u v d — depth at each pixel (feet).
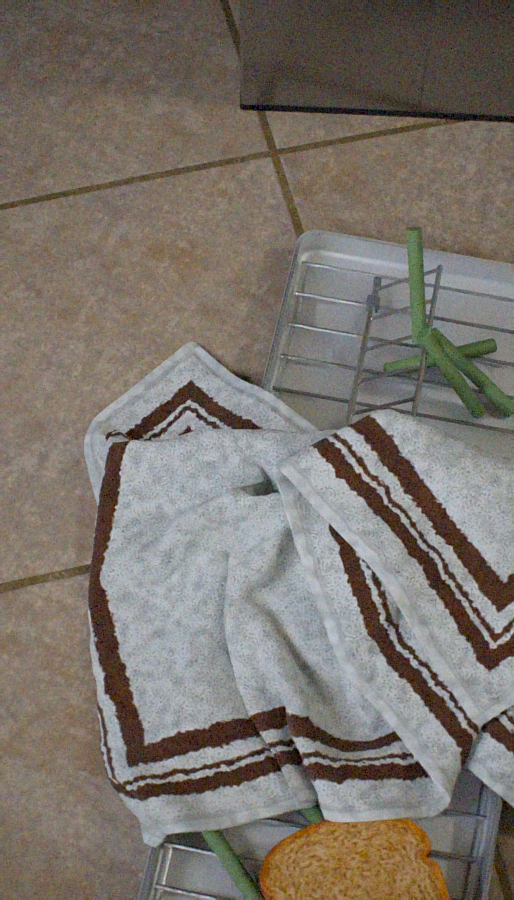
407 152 3.756
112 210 3.661
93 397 3.407
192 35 3.946
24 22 3.970
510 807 2.962
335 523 2.982
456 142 3.775
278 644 2.982
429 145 3.768
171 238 3.621
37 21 3.971
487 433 3.357
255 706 2.977
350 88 3.719
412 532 2.982
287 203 3.679
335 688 3.023
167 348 3.471
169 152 3.750
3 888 2.873
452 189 3.701
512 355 3.456
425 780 2.912
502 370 3.436
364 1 3.412
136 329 3.495
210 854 2.882
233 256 3.597
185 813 2.813
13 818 2.942
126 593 3.129
